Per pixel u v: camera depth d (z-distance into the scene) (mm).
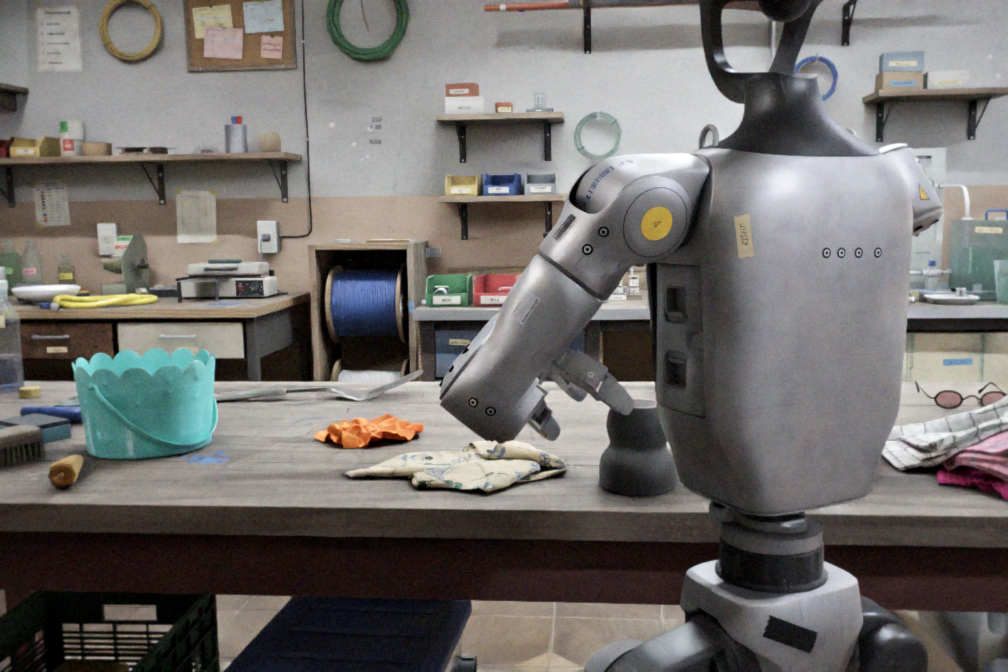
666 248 746
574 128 3430
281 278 3599
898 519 1040
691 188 744
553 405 1645
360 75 3477
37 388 1793
